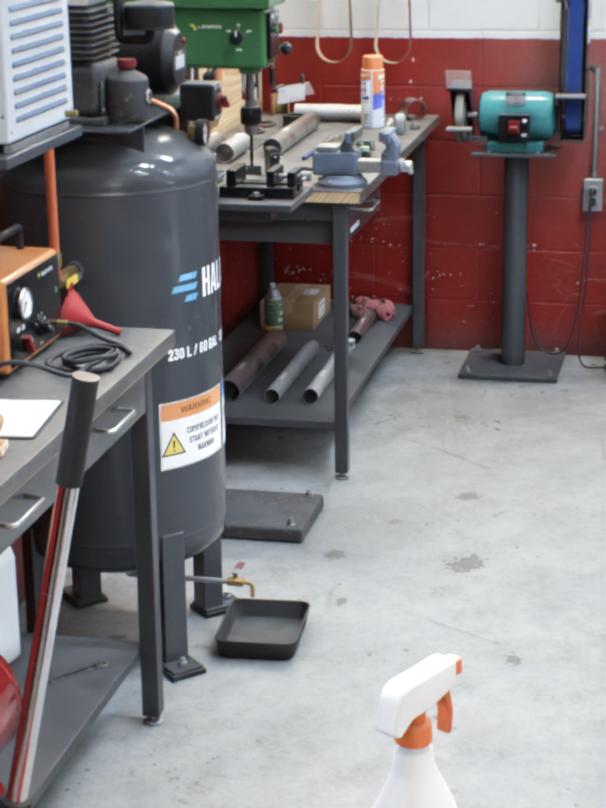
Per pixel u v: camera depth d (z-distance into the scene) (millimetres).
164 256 4142
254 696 4277
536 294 6991
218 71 6252
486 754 3996
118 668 3999
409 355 7057
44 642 2490
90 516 4279
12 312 3541
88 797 3842
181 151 4162
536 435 6100
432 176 6948
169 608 4371
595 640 4550
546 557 5073
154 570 4036
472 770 3929
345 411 5635
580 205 6860
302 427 5680
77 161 4071
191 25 4915
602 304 6948
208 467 4376
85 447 2402
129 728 4133
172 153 4139
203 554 4668
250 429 6201
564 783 3872
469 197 6940
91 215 4071
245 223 5574
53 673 3980
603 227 6865
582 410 6357
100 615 4734
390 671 4395
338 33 6872
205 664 4445
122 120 4108
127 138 4106
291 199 5004
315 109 6709
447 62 6815
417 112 6892
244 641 4448
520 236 6689
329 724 4138
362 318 6667
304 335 6641
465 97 6619
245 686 4328
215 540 4676
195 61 4941
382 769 3937
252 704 4238
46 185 3932
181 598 4382
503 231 6718
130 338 3858
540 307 7002
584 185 6789
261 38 4888
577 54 6437
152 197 4091
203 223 4217
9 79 3434
